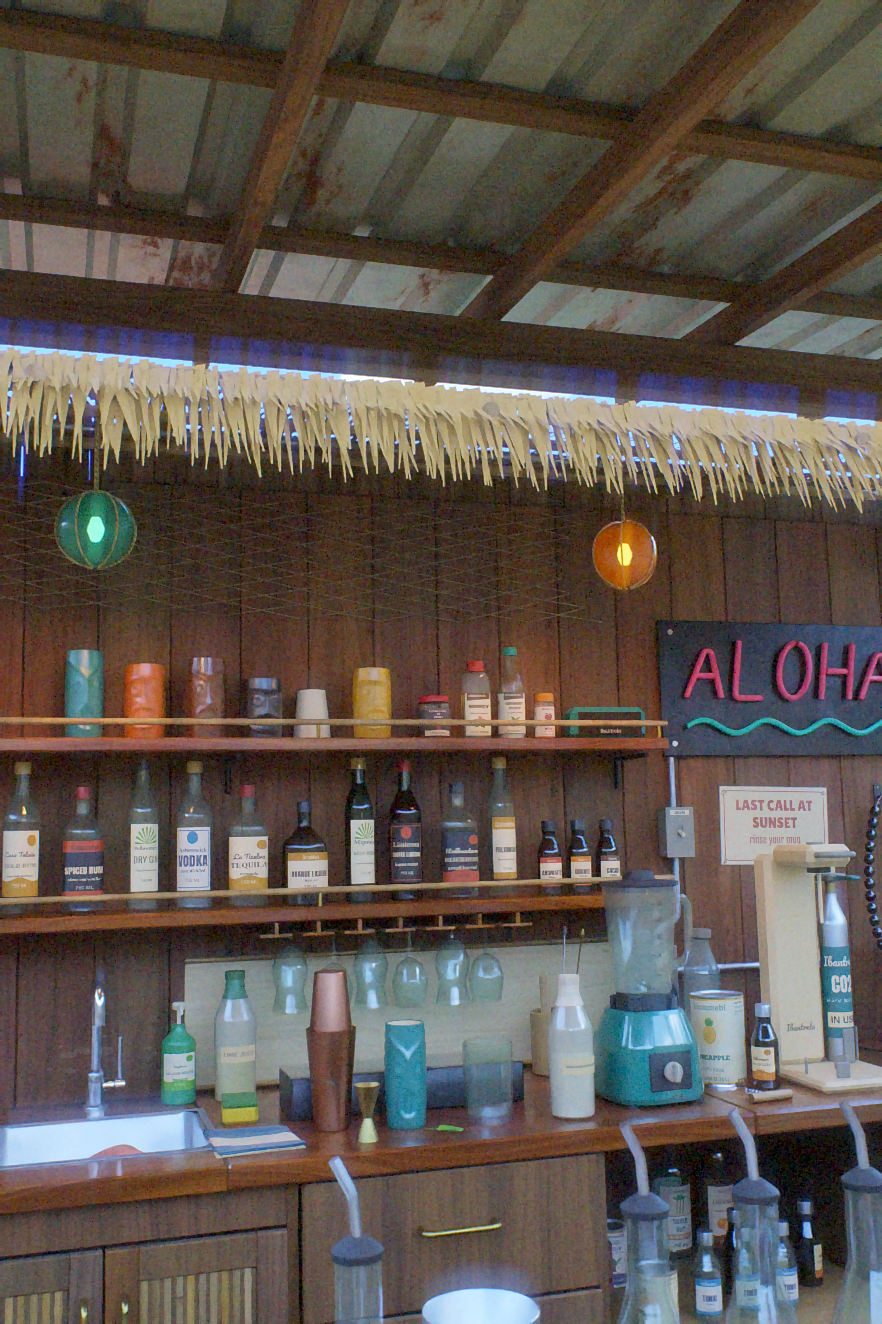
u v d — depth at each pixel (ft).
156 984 8.479
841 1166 8.664
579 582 9.778
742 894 9.857
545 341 10.046
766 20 6.007
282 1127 7.253
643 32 6.711
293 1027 8.696
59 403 6.014
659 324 11.222
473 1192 6.945
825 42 6.956
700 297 10.277
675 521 10.096
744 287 10.206
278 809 8.868
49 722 7.859
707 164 8.321
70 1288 6.286
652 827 9.701
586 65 7.139
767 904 8.683
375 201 8.905
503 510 9.665
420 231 9.221
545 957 9.299
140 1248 6.409
